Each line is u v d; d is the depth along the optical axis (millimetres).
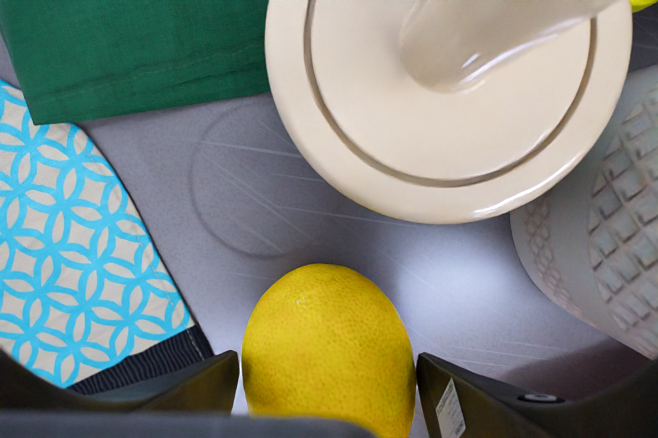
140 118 177
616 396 52
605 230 120
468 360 189
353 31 92
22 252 181
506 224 182
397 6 92
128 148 179
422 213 97
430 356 134
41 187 178
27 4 158
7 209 179
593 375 189
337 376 124
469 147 95
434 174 96
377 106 94
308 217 182
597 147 130
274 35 93
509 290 185
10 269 182
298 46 93
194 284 185
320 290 140
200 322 187
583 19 51
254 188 180
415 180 100
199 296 185
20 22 158
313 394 124
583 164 134
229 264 184
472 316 186
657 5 172
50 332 185
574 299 151
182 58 166
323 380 124
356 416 123
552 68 93
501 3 50
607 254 121
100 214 179
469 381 100
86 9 158
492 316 186
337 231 182
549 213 149
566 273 146
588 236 128
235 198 181
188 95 172
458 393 104
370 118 94
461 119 94
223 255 183
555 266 153
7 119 175
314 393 124
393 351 135
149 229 182
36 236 180
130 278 182
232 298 186
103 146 178
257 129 178
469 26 59
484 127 95
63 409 56
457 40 65
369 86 94
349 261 184
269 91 176
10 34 159
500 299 186
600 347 188
